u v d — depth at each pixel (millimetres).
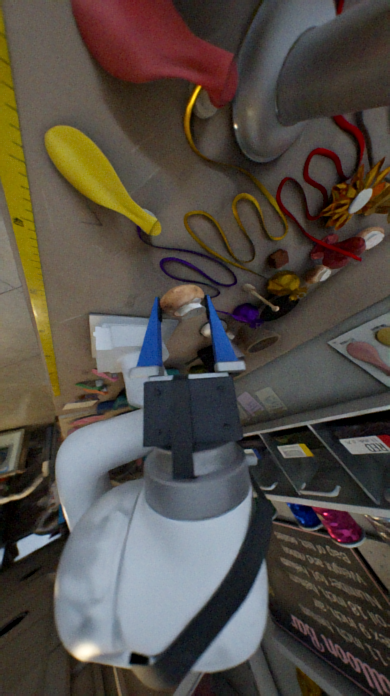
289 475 376
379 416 316
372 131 179
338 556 403
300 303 472
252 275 320
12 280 837
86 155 127
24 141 118
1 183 131
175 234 207
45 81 103
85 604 73
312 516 388
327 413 349
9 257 751
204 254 246
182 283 281
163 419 116
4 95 102
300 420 377
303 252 309
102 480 202
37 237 167
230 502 89
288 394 515
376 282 354
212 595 74
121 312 295
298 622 471
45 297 225
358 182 208
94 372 454
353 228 296
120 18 88
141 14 89
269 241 262
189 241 221
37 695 927
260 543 84
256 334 454
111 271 223
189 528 81
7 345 1197
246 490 99
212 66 100
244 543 85
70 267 202
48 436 3412
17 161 124
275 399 546
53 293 224
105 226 177
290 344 492
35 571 2229
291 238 271
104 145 131
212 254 250
